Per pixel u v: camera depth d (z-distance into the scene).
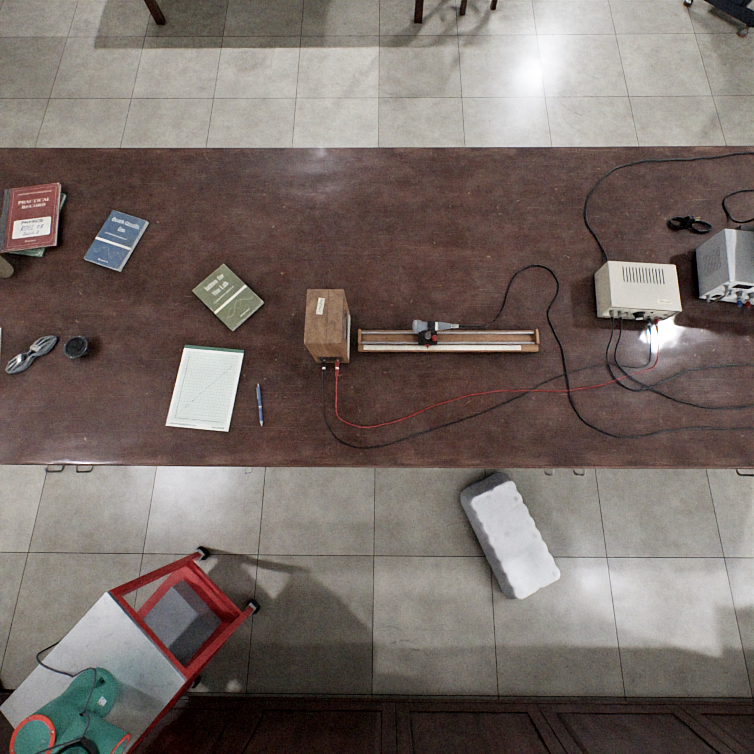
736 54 2.836
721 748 1.431
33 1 3.069
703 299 1.368
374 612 1.900
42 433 1.271
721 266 1.278
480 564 1.951
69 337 1.360
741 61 2.817
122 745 1.064
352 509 2.030
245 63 2.872
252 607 1.834
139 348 1.346
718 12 2.950
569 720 1.589
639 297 1.265
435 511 2.022
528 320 1.355
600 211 1.470
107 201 1.509
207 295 1.381
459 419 1.266
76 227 1.479
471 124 2.696
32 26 2.997
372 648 1.859
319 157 1.553
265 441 1.255
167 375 1.318
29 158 1.568
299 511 2.031
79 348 1.322
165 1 3.053
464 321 1.357
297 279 1.409
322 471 2.084
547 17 2.959
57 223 1.465
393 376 1.307
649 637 1.855
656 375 1.296
